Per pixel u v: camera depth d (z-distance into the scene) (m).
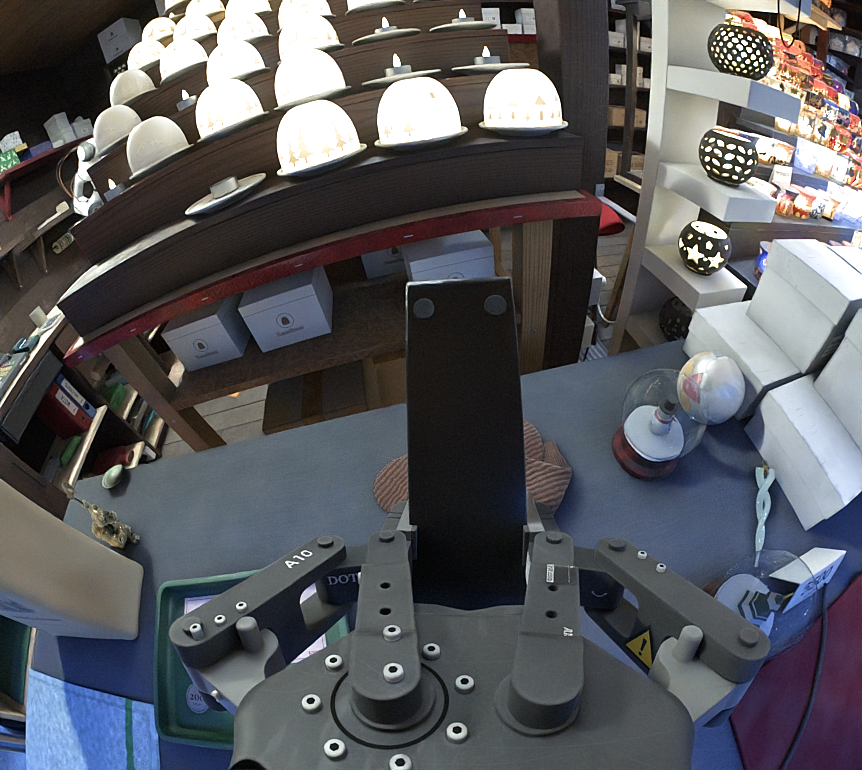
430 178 0.364
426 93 0.299
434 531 0.115
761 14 0.965
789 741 0.107
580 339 0.916
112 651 0.235
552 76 0.457
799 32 0.591
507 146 0.343
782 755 0.102
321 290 0.565
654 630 0.067
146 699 0.206
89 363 1.178
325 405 0.727
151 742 0.174
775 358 0.279
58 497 0.889
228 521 0.331
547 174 0.374
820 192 0.407
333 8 0.431
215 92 0.315
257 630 0.065
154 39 0.411
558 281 0.766
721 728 0.143
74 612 0.186
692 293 0.432
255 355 0.577
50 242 1.198
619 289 1.554
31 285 1.089
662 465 0.279
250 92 0.346
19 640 0.536
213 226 0.349
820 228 0.417
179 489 0.366
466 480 0.117
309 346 0.564
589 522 0.281
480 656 0.059
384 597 0.071
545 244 0.449
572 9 0.336
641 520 0.271
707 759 0.131
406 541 0.113
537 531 0.108
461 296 0.127
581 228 0.669
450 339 0.125
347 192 0.360
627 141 1.064
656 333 0.584
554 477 0.296
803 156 0.441
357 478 0.346
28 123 0.818
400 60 0.401
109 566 0.252
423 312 0.126
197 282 0.391
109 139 0.360
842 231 0.419
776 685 0.143
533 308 0.530
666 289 0.590
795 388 0.251
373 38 0.373
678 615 0.060
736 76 0.202
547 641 0.053
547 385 0.385
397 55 0.394
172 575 0.294
